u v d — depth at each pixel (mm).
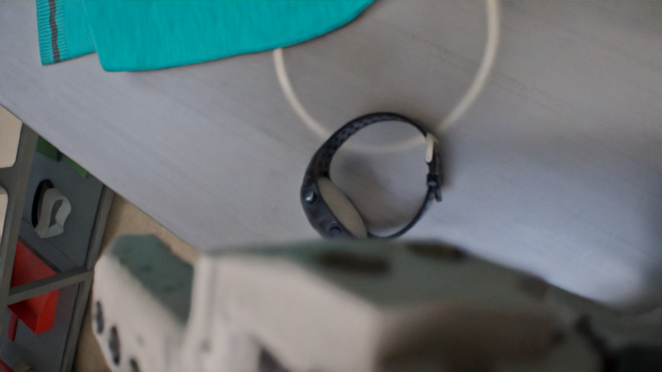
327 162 208
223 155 244
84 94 282
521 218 188
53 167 1448
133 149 270
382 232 213
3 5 308
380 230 214
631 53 164
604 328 71
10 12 306
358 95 210
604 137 172
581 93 173
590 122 173
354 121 190
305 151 224
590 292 180
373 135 209
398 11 198
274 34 220
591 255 179
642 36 162
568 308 80
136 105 265
